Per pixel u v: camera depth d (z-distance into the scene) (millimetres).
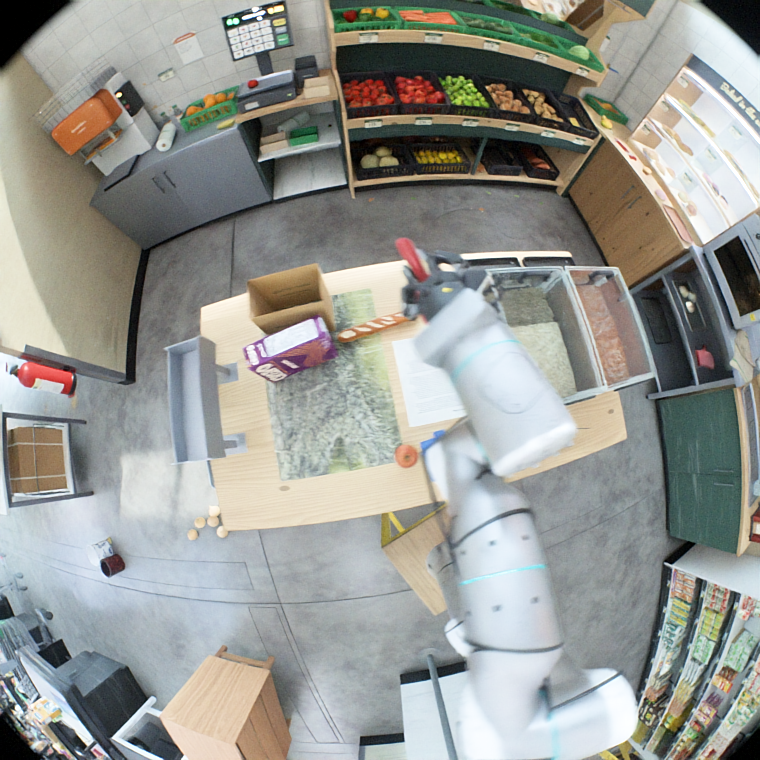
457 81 1104
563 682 158
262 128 1420
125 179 992
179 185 1271
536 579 214
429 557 827
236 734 586
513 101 1153
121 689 899
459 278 371
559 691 143
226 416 746
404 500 720
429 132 1310
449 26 676
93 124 560
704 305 1214
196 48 612
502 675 154
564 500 1519
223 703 771
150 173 1065
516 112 1108
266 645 1336
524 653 159
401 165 1608
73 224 897
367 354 777
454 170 1726
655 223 1120
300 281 675
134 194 1144
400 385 766
